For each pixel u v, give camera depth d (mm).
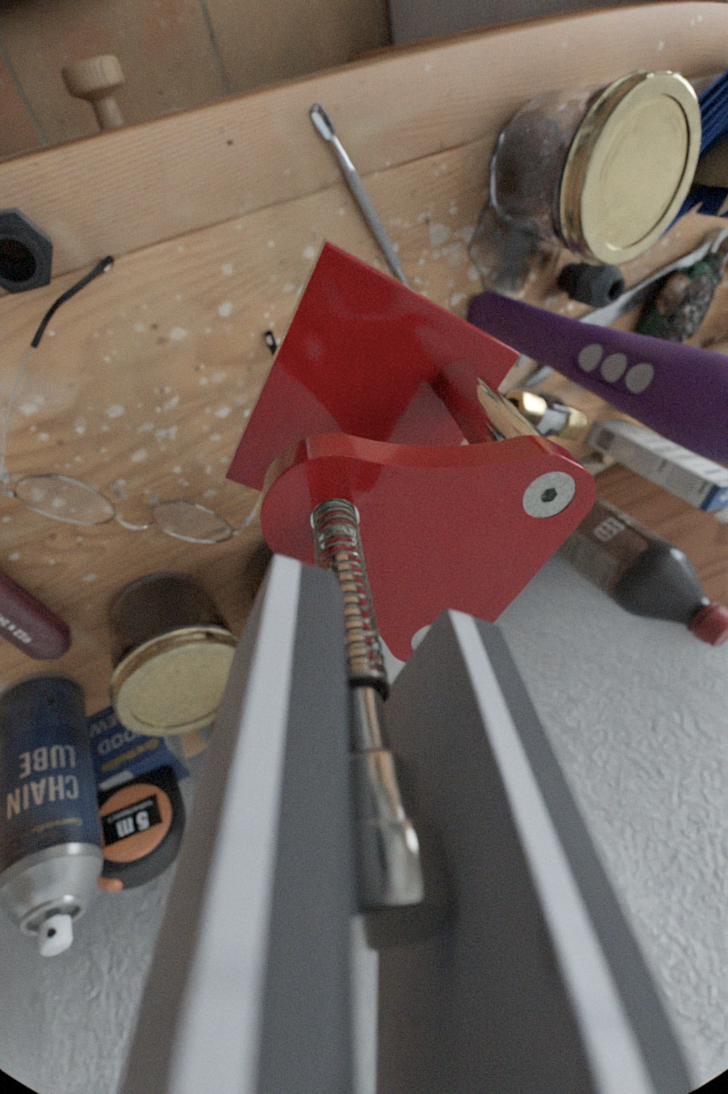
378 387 143
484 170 315
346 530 85
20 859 273
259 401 141
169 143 237
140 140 232
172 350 289
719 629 422
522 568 104
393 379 142
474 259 346
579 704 515
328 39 921
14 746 324
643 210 282
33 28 741
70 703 361
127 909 451
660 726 483
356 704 57
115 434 301
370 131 274
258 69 900
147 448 314
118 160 232
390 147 283
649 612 462
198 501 352
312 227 287
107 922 446
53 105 805
